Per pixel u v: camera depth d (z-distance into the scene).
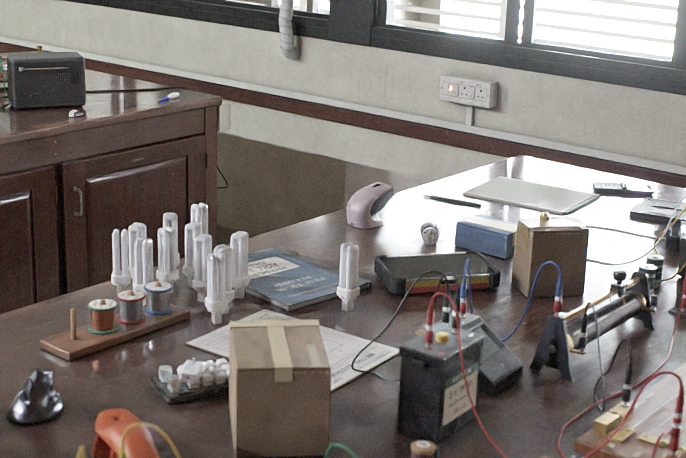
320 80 4.748
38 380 1.688
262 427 1.597
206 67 5.146
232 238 2.160
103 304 1.973
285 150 4.950
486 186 3.010
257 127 5.026
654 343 2.055
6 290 3.530
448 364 1.635
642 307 2.098
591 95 3.996
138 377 1.849
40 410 1.689
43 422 1.690
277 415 1.595
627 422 1.682
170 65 5.290
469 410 1.722
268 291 2.202
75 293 2.193
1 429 1.665
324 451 1.620
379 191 2.650
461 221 2.532
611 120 3.968
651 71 3.833
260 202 5.108
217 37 5.066
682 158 3.834
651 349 2.028
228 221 5.261
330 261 2.420
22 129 3.480
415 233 2.625
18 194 3.497
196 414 1.733
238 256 2.169
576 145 4.067
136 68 5.428
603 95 3.967
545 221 2.270
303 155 4.891
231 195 5.214
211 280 2.043
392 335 2.051
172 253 2.188
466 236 2.516
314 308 2.162
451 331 1.715
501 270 2.402
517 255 2.292
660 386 1.805
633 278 2.100
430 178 4.500
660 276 2.327
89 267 3.772
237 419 1.588
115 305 1.973
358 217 2.633
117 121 3.720
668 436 1.644
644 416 1.703
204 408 1.752
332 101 4.710
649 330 2.113
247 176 5.125
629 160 3.939
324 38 4.681
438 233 2.552
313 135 4.833
